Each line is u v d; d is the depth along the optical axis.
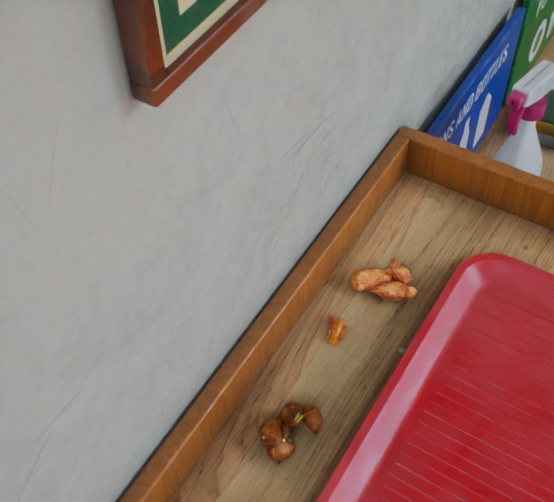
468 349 0.833
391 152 0.949
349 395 0.816
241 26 0.567
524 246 0.930
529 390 0.804
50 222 0.469
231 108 0.600
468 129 1.200
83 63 0.440
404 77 0.923
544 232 0.943
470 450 0.766
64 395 0.559
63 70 0.428
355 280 0.883
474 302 0.869
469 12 1.045
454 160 0.949
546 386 0.806
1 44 0.386
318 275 0.868
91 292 0.536
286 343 0.854
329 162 0.823
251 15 0.533
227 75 0.576
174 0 0.464
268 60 0.621
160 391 0.690
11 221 0.440
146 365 0.648
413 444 0.769
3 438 0.517
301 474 0.766
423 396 0.800
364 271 0.884
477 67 1.126
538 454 0.763
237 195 0.668
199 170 0.596
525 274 0.873
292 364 0.839
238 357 0.781
